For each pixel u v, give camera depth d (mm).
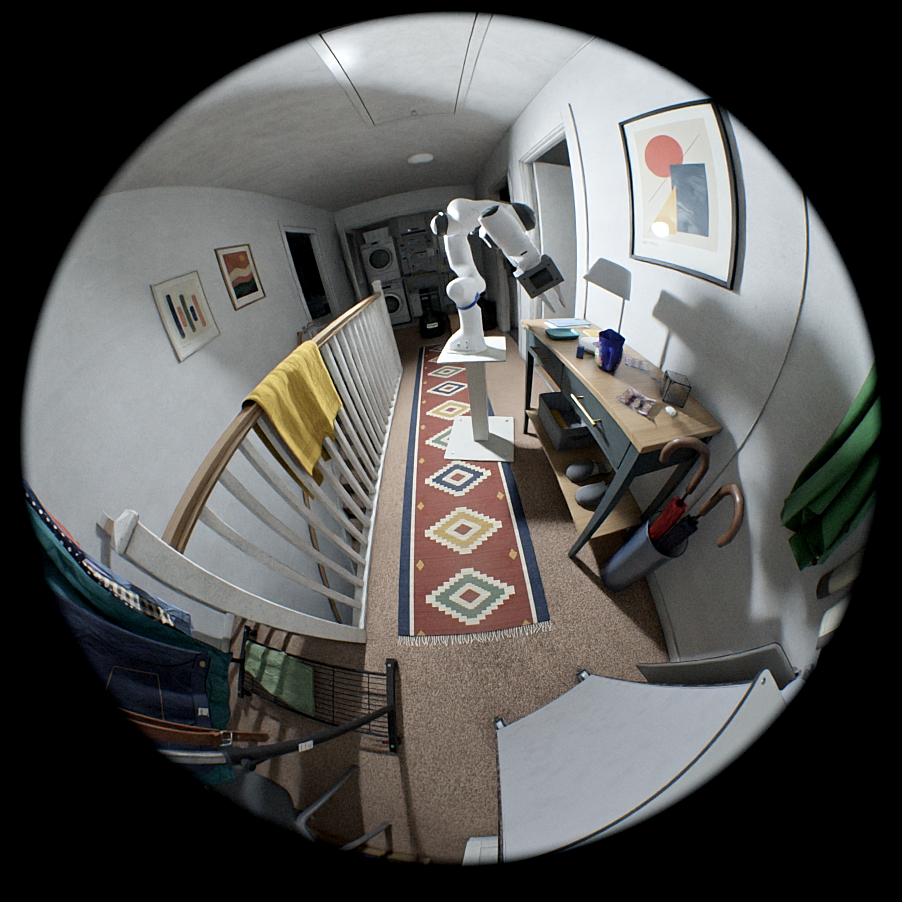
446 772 305
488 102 478
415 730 484
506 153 1113
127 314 320
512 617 844
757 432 302
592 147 410
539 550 1062
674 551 567
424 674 693
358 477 2638
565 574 945
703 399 510
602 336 674
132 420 463
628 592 792
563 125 420
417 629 850
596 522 730
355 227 2809
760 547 250
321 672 618
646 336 731
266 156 524
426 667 718
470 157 1460
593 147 405
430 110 565
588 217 759
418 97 403
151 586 376
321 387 924
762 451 285
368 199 2427
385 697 607
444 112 603
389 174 1677
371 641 813
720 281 291
